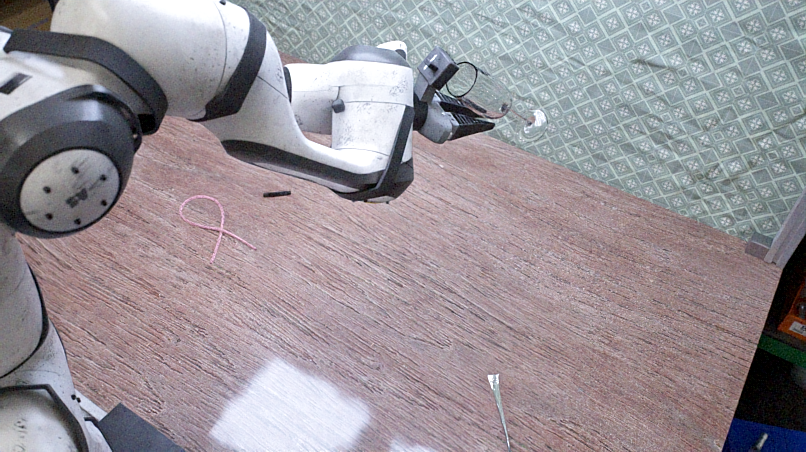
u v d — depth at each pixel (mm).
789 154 1284
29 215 461
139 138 526
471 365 1194
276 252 1369
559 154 1587
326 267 1345
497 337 1239
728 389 1179
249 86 586
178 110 573
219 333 1222
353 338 1225
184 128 1650
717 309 1307
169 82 539
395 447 1078
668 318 1286
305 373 1169
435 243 1404
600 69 1400
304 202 1478
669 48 1294
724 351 1236
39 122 450
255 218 1436
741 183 1373
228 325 1235
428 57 915
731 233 1453
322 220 1440
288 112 643
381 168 762
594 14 1338
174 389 1137
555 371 1191
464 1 1487
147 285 1295
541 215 1477
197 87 558
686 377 1193
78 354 1178
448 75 904
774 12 1156
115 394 1126
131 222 1413
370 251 1381
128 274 1312
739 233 1443
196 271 1324
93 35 496
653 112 1390
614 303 1307
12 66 485
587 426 1117
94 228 1397
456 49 1575
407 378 1170
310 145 683
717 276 1368
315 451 1068
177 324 1232
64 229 487
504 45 1496
